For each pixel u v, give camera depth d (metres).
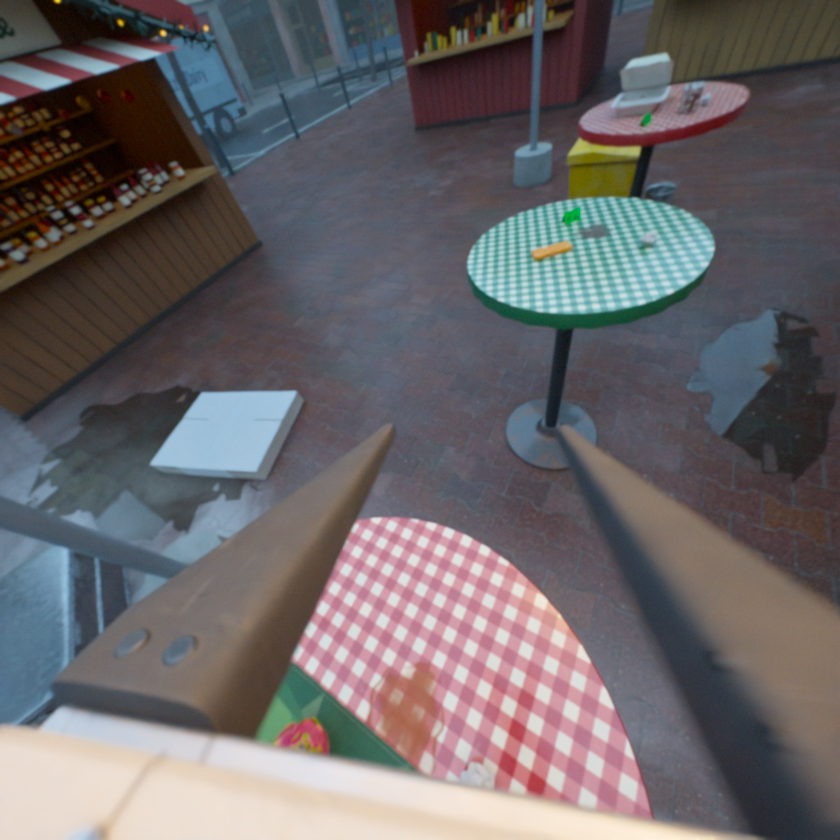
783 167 2.983
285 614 0.065
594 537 1.506
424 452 1.989
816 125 3.306
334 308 3.234
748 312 2.085
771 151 3.195
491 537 1.606
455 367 2.367
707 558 0.065
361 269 3.606
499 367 2.274
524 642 0.488
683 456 1.635
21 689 1.315
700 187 3.089
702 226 0.998
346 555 0.627
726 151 3.393
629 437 1.758
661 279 0.897
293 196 5.879
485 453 1.892
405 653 0.512
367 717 0.476
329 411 2.382
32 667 1.360
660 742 1.093
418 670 0.496
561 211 1.246
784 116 3.573
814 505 1.393
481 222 3.648
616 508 0.085
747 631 0.051
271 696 0.060
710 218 2.765
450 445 1.977
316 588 0.077
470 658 0.491
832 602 1.204
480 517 1.676
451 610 0.534
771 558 1.318
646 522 0.077
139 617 0.058
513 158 4.611
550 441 1.809
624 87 1.742
